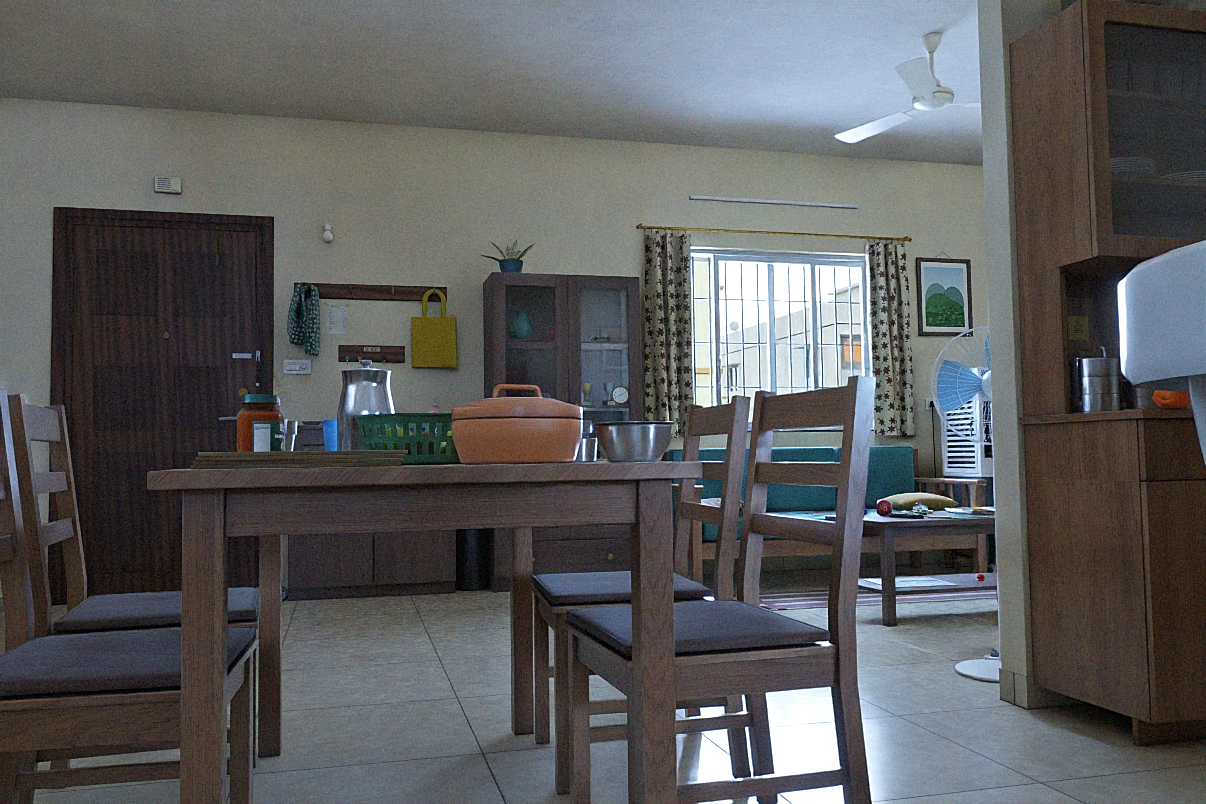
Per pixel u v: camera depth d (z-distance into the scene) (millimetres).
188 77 5067
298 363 5603
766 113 5727
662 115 5735
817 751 2479
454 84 5214
